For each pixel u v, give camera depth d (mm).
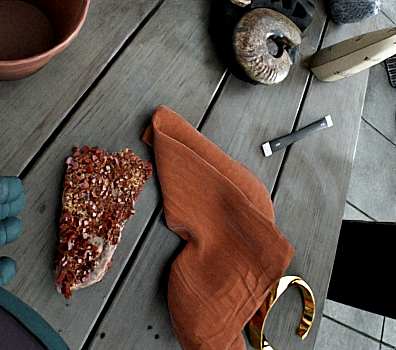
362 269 642
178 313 210
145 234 247
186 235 253
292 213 319
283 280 270
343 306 1218
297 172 343
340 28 489
